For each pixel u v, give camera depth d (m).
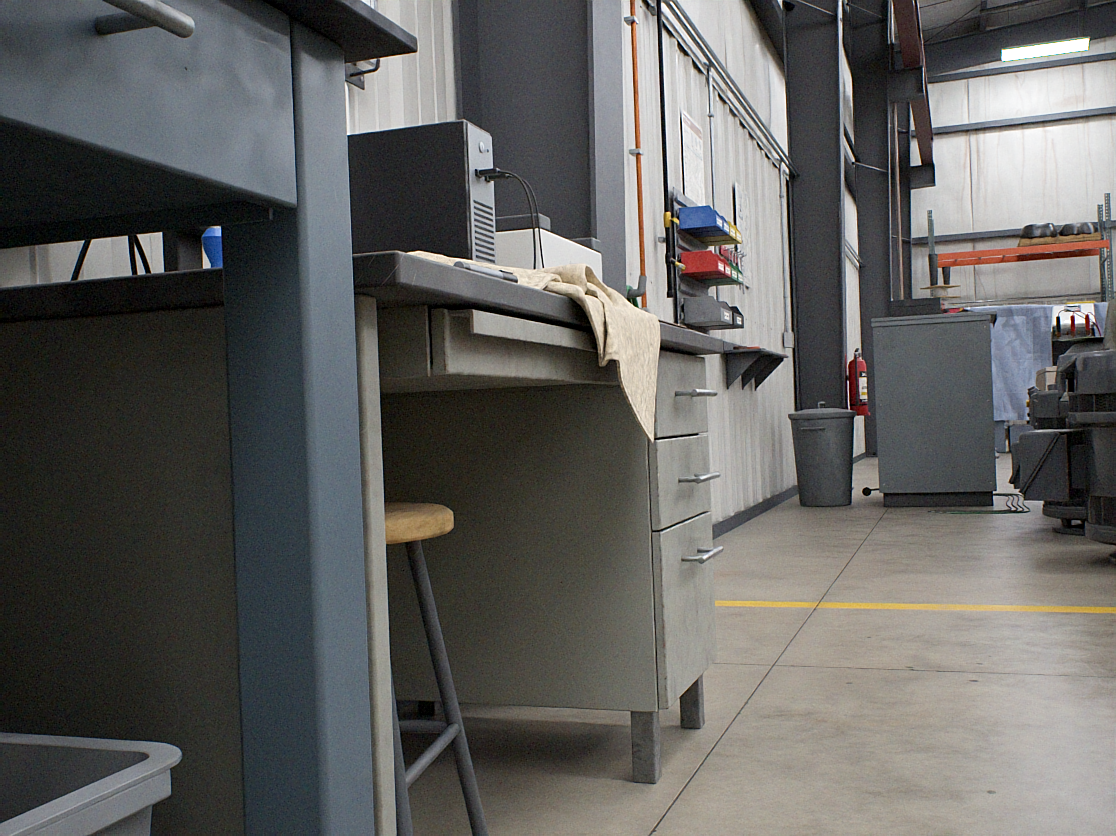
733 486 6.199
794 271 8.547
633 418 1.891
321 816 0.798
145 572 1.080
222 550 1.052
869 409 14.290
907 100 14.162
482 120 2.979
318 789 0.798
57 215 0.808
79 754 0.766
